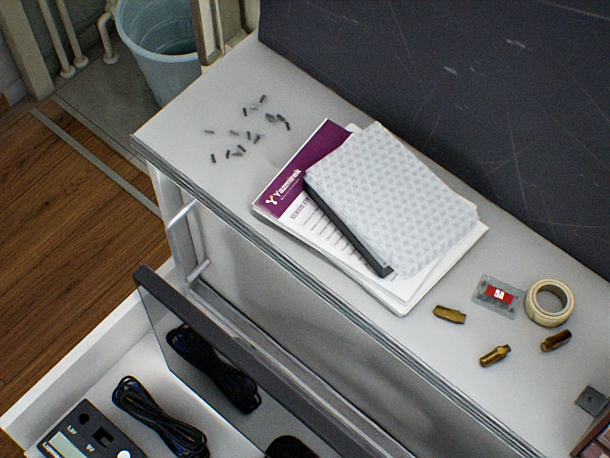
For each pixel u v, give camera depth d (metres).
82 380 1.387
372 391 1.276
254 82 1.148
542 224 1.026
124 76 2.625
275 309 1.322
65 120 2.551
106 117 2.556
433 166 1.087
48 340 2.235
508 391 0.953
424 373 0.979
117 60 2.651
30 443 1.376
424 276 0.994
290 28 1.112
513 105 0.932
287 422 1.052
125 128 2.538
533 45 0.861
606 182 0.913
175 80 2.365
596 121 0.869
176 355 1.238
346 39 1.051
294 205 1.038
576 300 1.003
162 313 1.109
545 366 0.966
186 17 2.527
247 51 1.171
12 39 2.349
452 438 1.181
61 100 2.584
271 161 1.091
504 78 0.916
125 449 1.334
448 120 1.020
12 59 2.464
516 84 0.910
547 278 0.996
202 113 1.125
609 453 0.857
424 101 1.027
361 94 1.101
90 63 2.648
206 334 1.044
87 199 2.428
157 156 1.092
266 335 1.436
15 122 2.548
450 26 0.920
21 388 2.176
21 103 2.579
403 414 1.252
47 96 2.591
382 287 0.991
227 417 1.300
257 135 1.109
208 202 1.070
